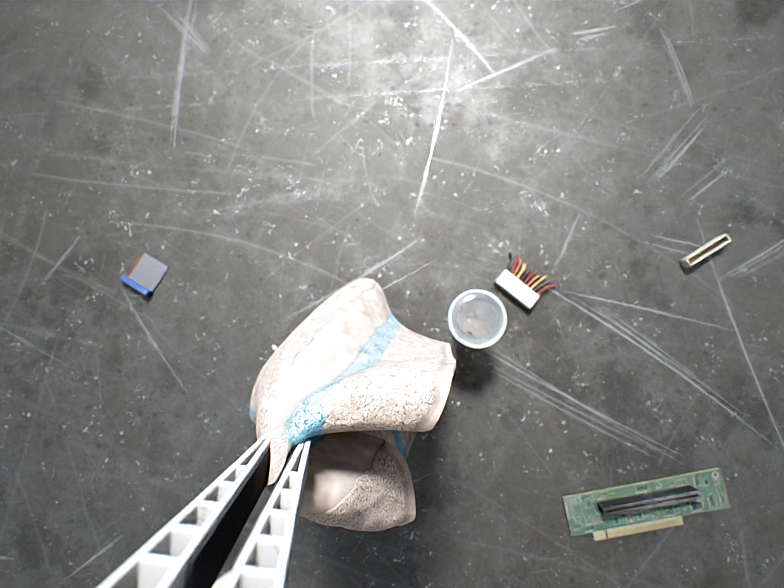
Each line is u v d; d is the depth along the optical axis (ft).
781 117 1.241
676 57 1.280
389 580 1.136
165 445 1.211
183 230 1.289
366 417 0.462
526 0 1.328
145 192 1.311
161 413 1.223
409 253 1.245
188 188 1.306
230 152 1.314
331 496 0.495
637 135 1.256
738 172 1.227
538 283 1.216
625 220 1.226
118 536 1.186
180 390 1.229
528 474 1.152
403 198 1.267
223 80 1.346
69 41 1.391
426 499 1.157
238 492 0.345
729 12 1.289
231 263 1.269
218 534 0.305
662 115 1.259
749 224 1.207
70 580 1.177
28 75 1.383
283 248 1.267
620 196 1.235
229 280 1.262
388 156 1.286
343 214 1.270
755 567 1.096
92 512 1.198
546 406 1.172
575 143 1.262
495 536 1.137
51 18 1.405
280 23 1.361
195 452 1.204
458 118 1.290
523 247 1.231
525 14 1.322
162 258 1.282
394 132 1.295
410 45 1.328
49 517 1.202
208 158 1.315
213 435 1.208
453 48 1.320
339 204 1.275
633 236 1.219
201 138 1.324
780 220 1.204
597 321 1.194
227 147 1.316
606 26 1.304
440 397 0.487
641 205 1.229
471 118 1.288
